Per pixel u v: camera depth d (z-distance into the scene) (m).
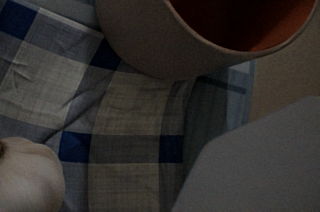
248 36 0.266
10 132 0.255
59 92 0.263
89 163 0.267
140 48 0.236
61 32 0.263
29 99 0.258
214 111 0.294
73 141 0.265
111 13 0.240
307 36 0.428
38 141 0.259
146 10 0.209
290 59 0.441
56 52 0.263
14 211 0.199
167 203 0.279
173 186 0.280
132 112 0.276
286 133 0.052
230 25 0.290
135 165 0.274
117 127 0.273
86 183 0.266
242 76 0.301
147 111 0.278
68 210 0.262
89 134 0.268
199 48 0.205
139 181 0.275
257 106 0.469
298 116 0.057
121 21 0.234
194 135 0.289
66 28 0.264
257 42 0.250
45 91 0.261
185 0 0.289
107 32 0.253
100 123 0.270
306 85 0.410
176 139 0.281
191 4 0.290
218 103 0.295
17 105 0.256
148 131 0.278
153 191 0.277
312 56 0.414
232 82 0.298
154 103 0.280
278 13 0.248
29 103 0.258
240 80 0.300
